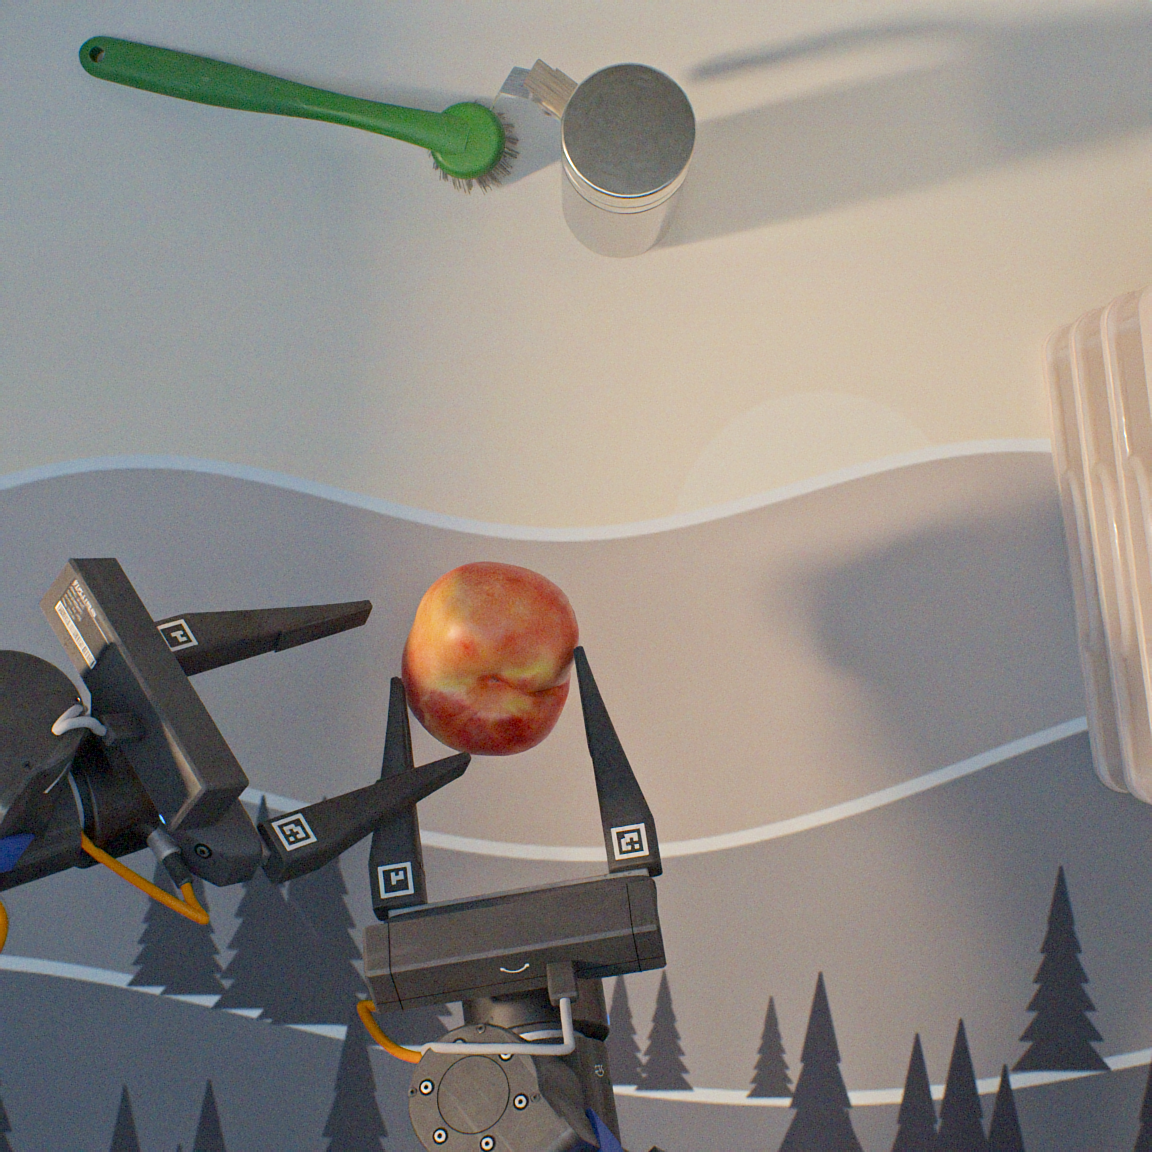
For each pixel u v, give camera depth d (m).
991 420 1.342
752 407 1.342
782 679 1.342
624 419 1.342
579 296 1.342
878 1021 1.342
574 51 1.342
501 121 1.342
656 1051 1.342
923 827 1.342
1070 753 1.342
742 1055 1.342
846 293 1.342
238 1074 1.342
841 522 1.342
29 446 1.342
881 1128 1.342
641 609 1.342
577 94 1.131
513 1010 1.029
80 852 1.021
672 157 1.131
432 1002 1.002
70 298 1.342
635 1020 1.342
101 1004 1.342
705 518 1.342
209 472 1.342
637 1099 1.342
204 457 1.342
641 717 1.342
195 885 1.342
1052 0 1.342
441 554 1.342
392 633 1.342
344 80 1.342
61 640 1.000
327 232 1.342
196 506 1.342
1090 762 1.342
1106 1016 1.342
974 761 1.342
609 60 1.342
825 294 1.342
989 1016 1.342
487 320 1.342
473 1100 0.959
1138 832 1.342
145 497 1.342
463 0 1.342
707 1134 1.342
